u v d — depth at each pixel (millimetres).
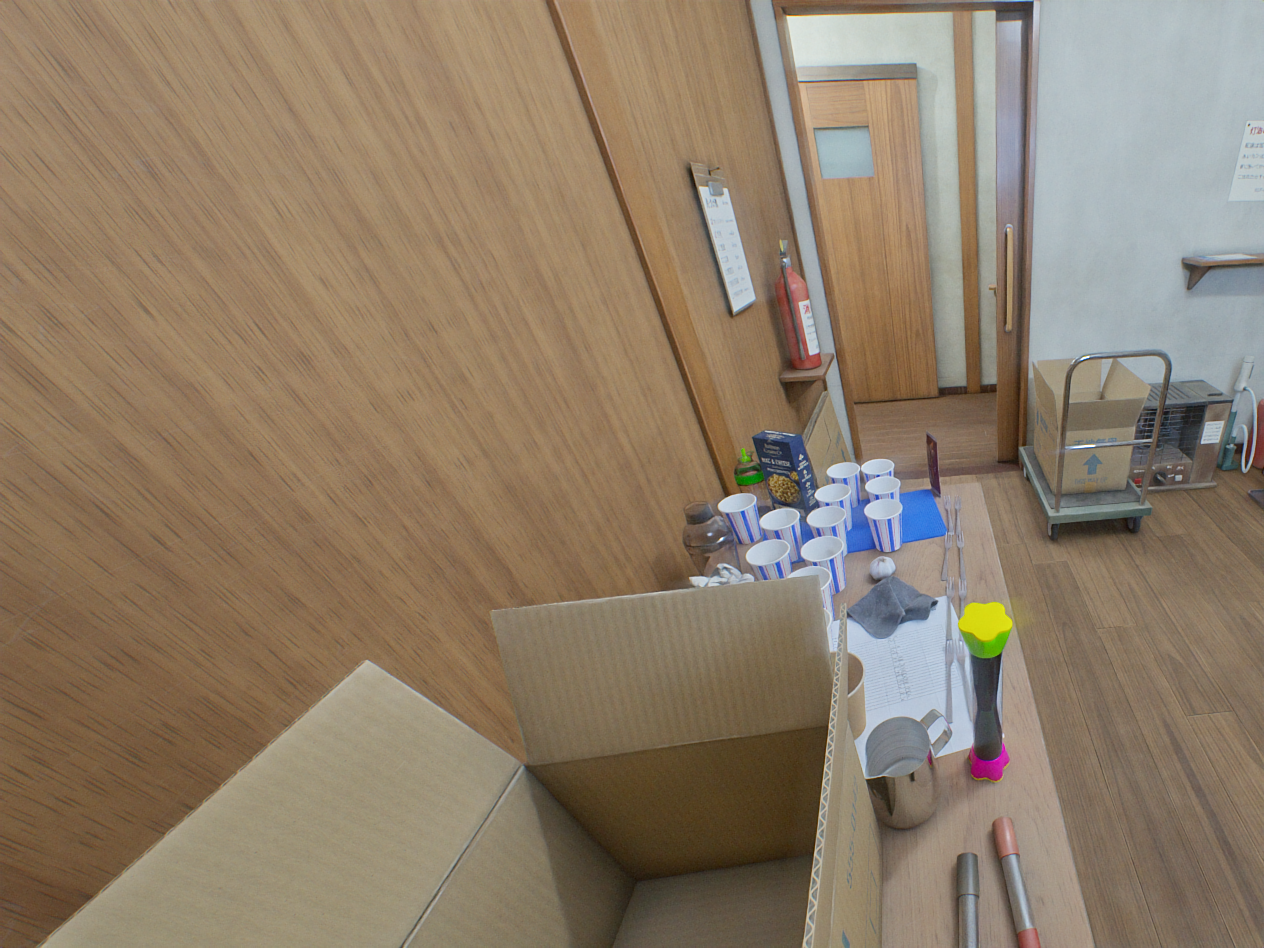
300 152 441
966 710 726
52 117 314
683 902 535
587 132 842
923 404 4033
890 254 3533
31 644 292
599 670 415
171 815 338
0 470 287
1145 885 1180
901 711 729
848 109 3074
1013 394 2852
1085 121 2097
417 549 511
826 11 1878
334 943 289
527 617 403
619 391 870
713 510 1196
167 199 360
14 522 290
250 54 413
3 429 289
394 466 496
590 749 425
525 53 717
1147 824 1293
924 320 3801
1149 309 2551
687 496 1076
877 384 4040
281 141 428
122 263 337
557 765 427
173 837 247
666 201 1094
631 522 872
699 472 1141
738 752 449
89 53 331
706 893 541
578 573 735
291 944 274
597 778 443
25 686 289
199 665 356
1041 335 2572
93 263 325
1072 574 2156
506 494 623
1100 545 2325
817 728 445
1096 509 2254
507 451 630
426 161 556
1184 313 2578
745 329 1517
